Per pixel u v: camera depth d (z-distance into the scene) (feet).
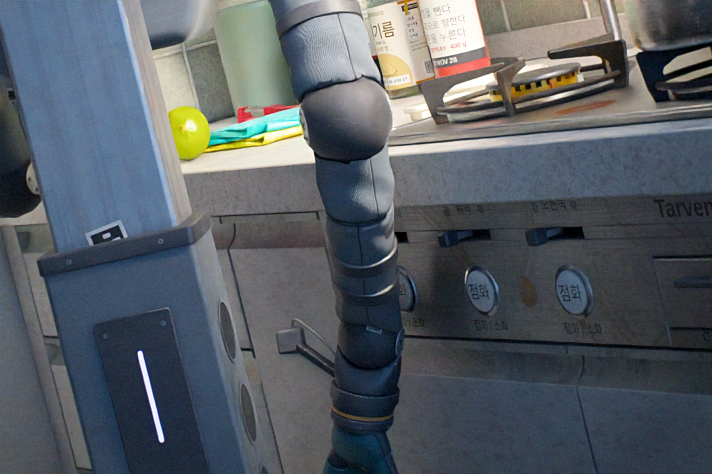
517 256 6.029
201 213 6.036
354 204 6.047
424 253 6.425
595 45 6.438
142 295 5.860
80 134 5.883
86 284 5.877
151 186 5.872
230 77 9.320
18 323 9.197
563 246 5.838
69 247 5.919
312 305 7.090
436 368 6.583
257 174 7.057
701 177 5.219
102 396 5.903
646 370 5.752
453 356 6.532
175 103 9.663
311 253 7.014
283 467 7.534
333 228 6.153
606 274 5.709
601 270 5.723
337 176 6.024
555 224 5.845
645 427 5.747
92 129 5.878
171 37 6.140
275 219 7.160
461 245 6.250
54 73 5.876
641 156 5.390
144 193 5.876
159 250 5.836
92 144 5.882
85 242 5.912
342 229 6.123
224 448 5.872
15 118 6.816
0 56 6.207
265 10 9.207
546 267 5.926
